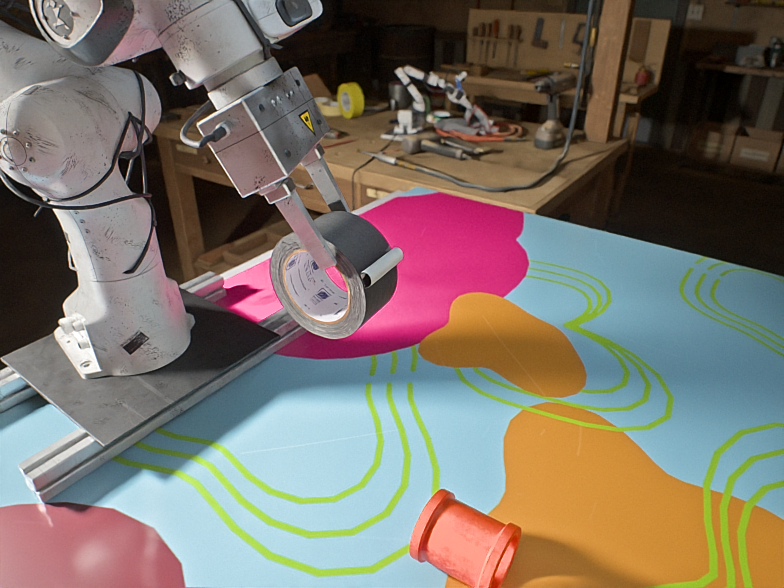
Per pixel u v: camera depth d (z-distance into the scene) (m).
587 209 2.221
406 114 2.085
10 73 0.627
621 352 0.898
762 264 3.117
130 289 0.728
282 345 0.906
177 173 2.510
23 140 0.549
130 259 0.713
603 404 0.789
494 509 0.633
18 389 0.782
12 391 0.776
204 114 2.503
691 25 4.688
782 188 4.278
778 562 0.566
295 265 0.569
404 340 0.927
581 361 0.877
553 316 0.992
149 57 4.408
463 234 1.302
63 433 0.733
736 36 4.529
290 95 0.497
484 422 0.758
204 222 3.617
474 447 0.718
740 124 4.761
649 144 5.296
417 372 0.853
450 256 1.201
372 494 0.652
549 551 0.585
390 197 1.523
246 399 0.797
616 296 1.054
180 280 2.933
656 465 0.688
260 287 1.082
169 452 0.707
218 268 2.685
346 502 0.642
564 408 0.782
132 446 0.715
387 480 0.670
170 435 0.733
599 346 0.912
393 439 0.730
